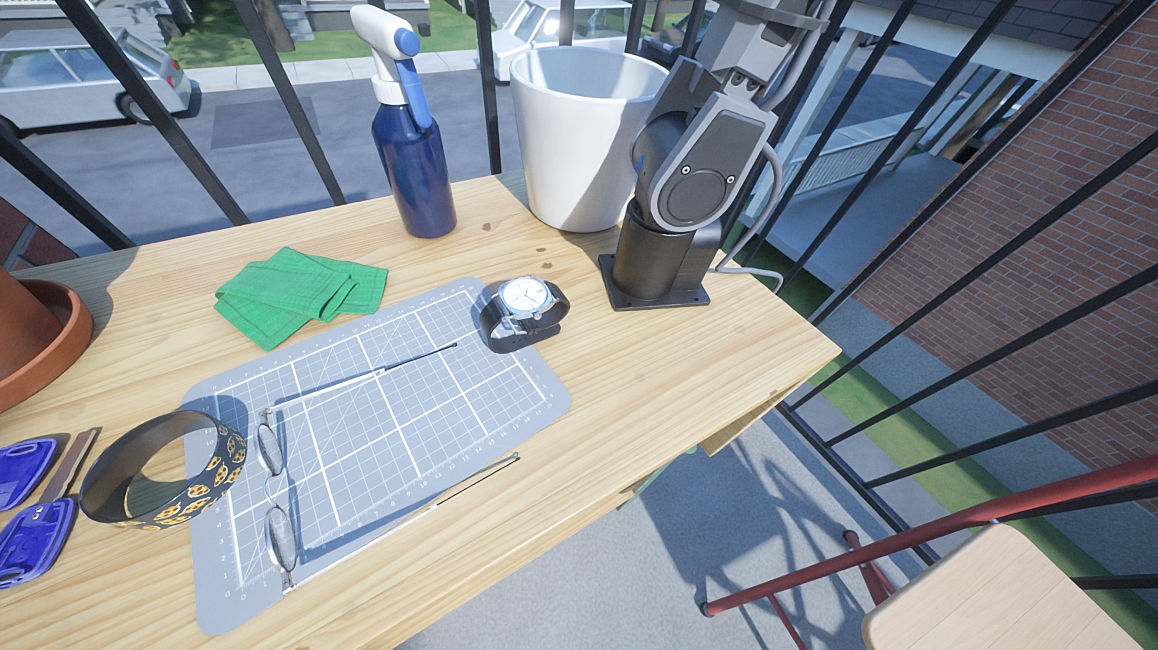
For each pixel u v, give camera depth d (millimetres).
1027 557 495
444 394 268
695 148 216
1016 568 486
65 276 320
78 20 269
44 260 570
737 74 204
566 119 301
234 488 219
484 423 256
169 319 297
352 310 313
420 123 284
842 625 788
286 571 181
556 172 348
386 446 241
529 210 433
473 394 270
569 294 347
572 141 316
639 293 335
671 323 331
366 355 285
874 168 643
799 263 824
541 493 231
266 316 296
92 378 260
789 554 868
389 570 200
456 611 760
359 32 267
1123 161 430
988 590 468
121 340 282
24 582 185
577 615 769
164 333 289
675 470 979
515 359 292
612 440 256
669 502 926
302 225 387
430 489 226
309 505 216
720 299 356
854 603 814
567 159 332
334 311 310
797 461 1018
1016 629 443
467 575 201
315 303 294
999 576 478
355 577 197
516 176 482
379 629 184
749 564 850
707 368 302
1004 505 513
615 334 319
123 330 288
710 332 328
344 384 255
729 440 518
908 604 453
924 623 442
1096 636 443
